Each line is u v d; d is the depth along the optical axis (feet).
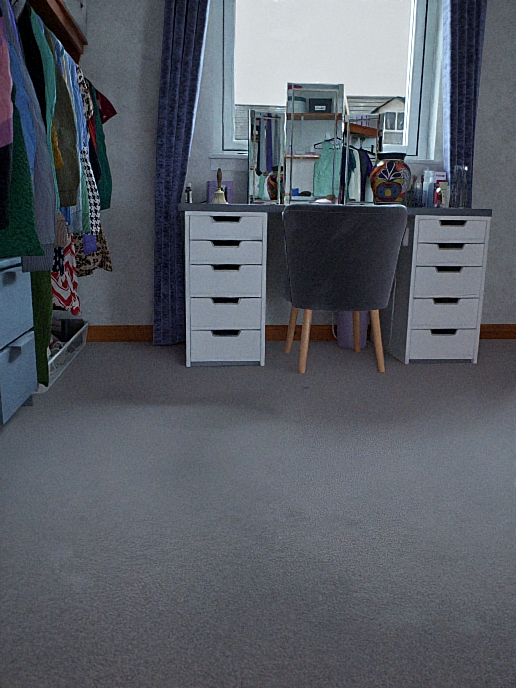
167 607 3.452
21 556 3.939
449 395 7.705
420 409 7.119
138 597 3.538
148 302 10.579
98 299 10.472
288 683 2.905
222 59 10.196
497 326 11.360
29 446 5.793
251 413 6.872
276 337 10.911
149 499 4.757
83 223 7.510
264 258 8.672
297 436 6.176
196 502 4.720
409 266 9.034
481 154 10.667
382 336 10.357
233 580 3.718
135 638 3.196
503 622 3.372
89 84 8.770
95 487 4.949
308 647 3.150
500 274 11.187
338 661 3.055
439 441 6.103
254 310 8.823
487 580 3.762
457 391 7.890
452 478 5.236
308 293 8.468
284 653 3.104
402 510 4.647
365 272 8.288
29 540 4.133
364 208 7.947
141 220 10.267
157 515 4.506
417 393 7.769
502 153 10.705
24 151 4.433
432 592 3.632
